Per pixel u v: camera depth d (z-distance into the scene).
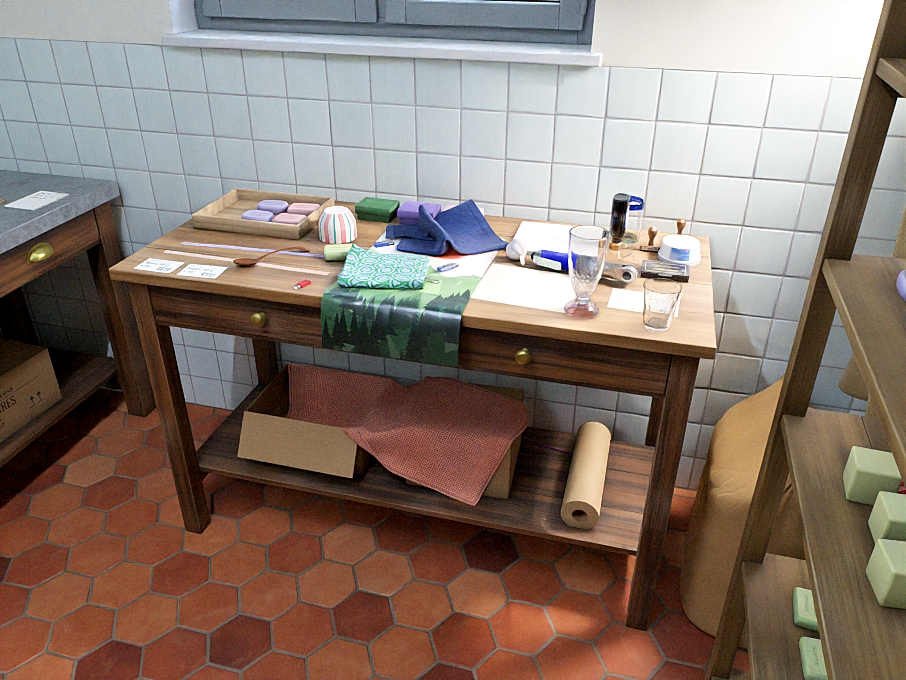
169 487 2.440
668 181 1.982
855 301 1.044
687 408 1.600
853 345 0.965
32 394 2.407
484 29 2.041
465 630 1.953
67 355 2.781
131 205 2.489
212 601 2.035
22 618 1.984
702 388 2.249
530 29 2.010
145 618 1.985
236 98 2.201
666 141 1.935
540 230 2.008
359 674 1.839
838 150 1.836
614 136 1.964
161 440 2.659
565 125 1.984
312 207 2.106
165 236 2.000
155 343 1.925
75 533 2.258
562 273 1.796
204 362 2.741
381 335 1.662
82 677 1.831
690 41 1.808
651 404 2.238
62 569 2.133
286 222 2.016
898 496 1.044
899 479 1.082
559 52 1.882
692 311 1.624
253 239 1.982
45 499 2.389
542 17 1.967
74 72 2.305
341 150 2.191
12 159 2.531
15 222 2.088
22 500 2.384
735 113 1.858
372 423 2.100
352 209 2.186
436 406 2.106
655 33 1.820
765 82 1.808
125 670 1.848
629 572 2.127
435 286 1.730
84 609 2.011
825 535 1.064
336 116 2.144
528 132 2.019
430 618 1.987
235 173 2.324
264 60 2.122
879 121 1.064
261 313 1.787
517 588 2.075
